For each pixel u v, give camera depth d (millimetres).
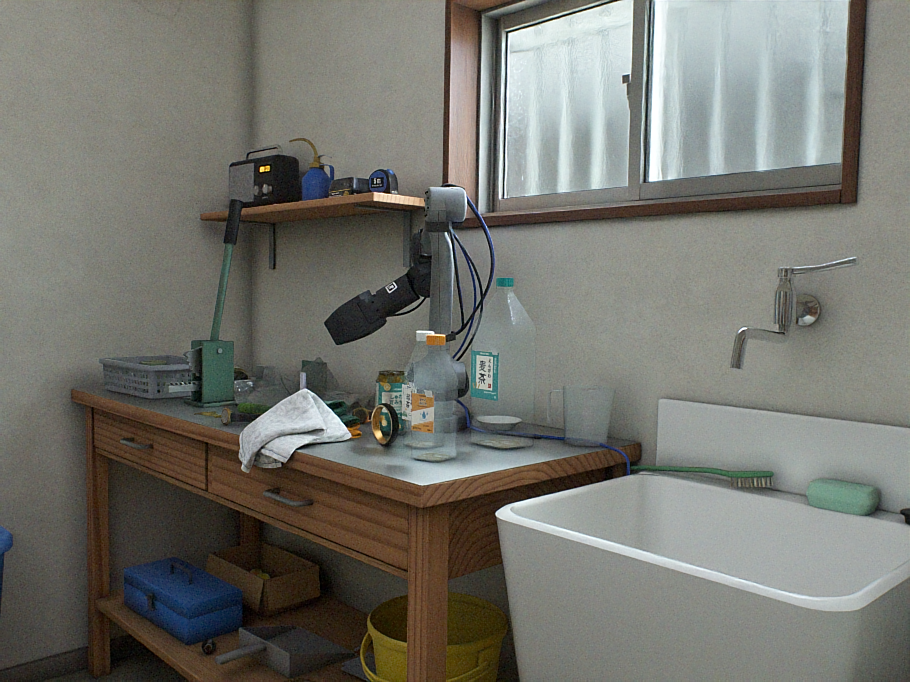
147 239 2363
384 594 2158
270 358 2536
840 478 1277
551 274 1711
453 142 1922
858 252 1266
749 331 1183
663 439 1506
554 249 1703
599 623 1070
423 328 2011
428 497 1186
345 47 2205
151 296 2381
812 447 1307
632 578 1020
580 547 1075
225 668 1846
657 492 1445
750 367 1400
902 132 1215
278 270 2486
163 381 2040
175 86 2393
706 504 1377
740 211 1404
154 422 1835
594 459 1458
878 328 1249
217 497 1714
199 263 2477
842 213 1282
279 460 1410
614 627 1053
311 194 2116
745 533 1324
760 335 1207
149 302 2378
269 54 2484
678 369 1501
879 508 1237
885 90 1231
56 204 2188
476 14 1948
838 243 1287
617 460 1507
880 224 1242
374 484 1257
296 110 2387
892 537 1167
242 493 1626
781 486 1346
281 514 1522
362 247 2179
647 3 1635
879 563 1177
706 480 1419
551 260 1710
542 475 1361
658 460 1515
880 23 1233
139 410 1893
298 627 2074
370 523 1325
